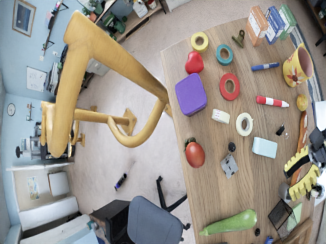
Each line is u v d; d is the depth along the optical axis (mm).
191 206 330
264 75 259
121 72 379
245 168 273
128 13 1438
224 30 319
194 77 295
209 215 302
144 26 1427
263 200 230
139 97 1349
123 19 1362
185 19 1181
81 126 1993
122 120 1228
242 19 289
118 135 933
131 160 1344
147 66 1338
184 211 1046
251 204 248
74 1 780
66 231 1056
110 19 1245
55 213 1353
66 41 164
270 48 245
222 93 302
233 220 229
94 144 1713
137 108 1350
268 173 235
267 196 225
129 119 1351
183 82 306
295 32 549
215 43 332
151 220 688
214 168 313
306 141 164
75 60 202
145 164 1261
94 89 1820
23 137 1053
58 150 255
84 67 239
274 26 183
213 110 295
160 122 1219
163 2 1338
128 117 1360
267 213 214
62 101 211
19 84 813
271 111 246
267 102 242
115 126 985
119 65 346
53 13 625
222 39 322
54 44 1045
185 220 1031
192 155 281
